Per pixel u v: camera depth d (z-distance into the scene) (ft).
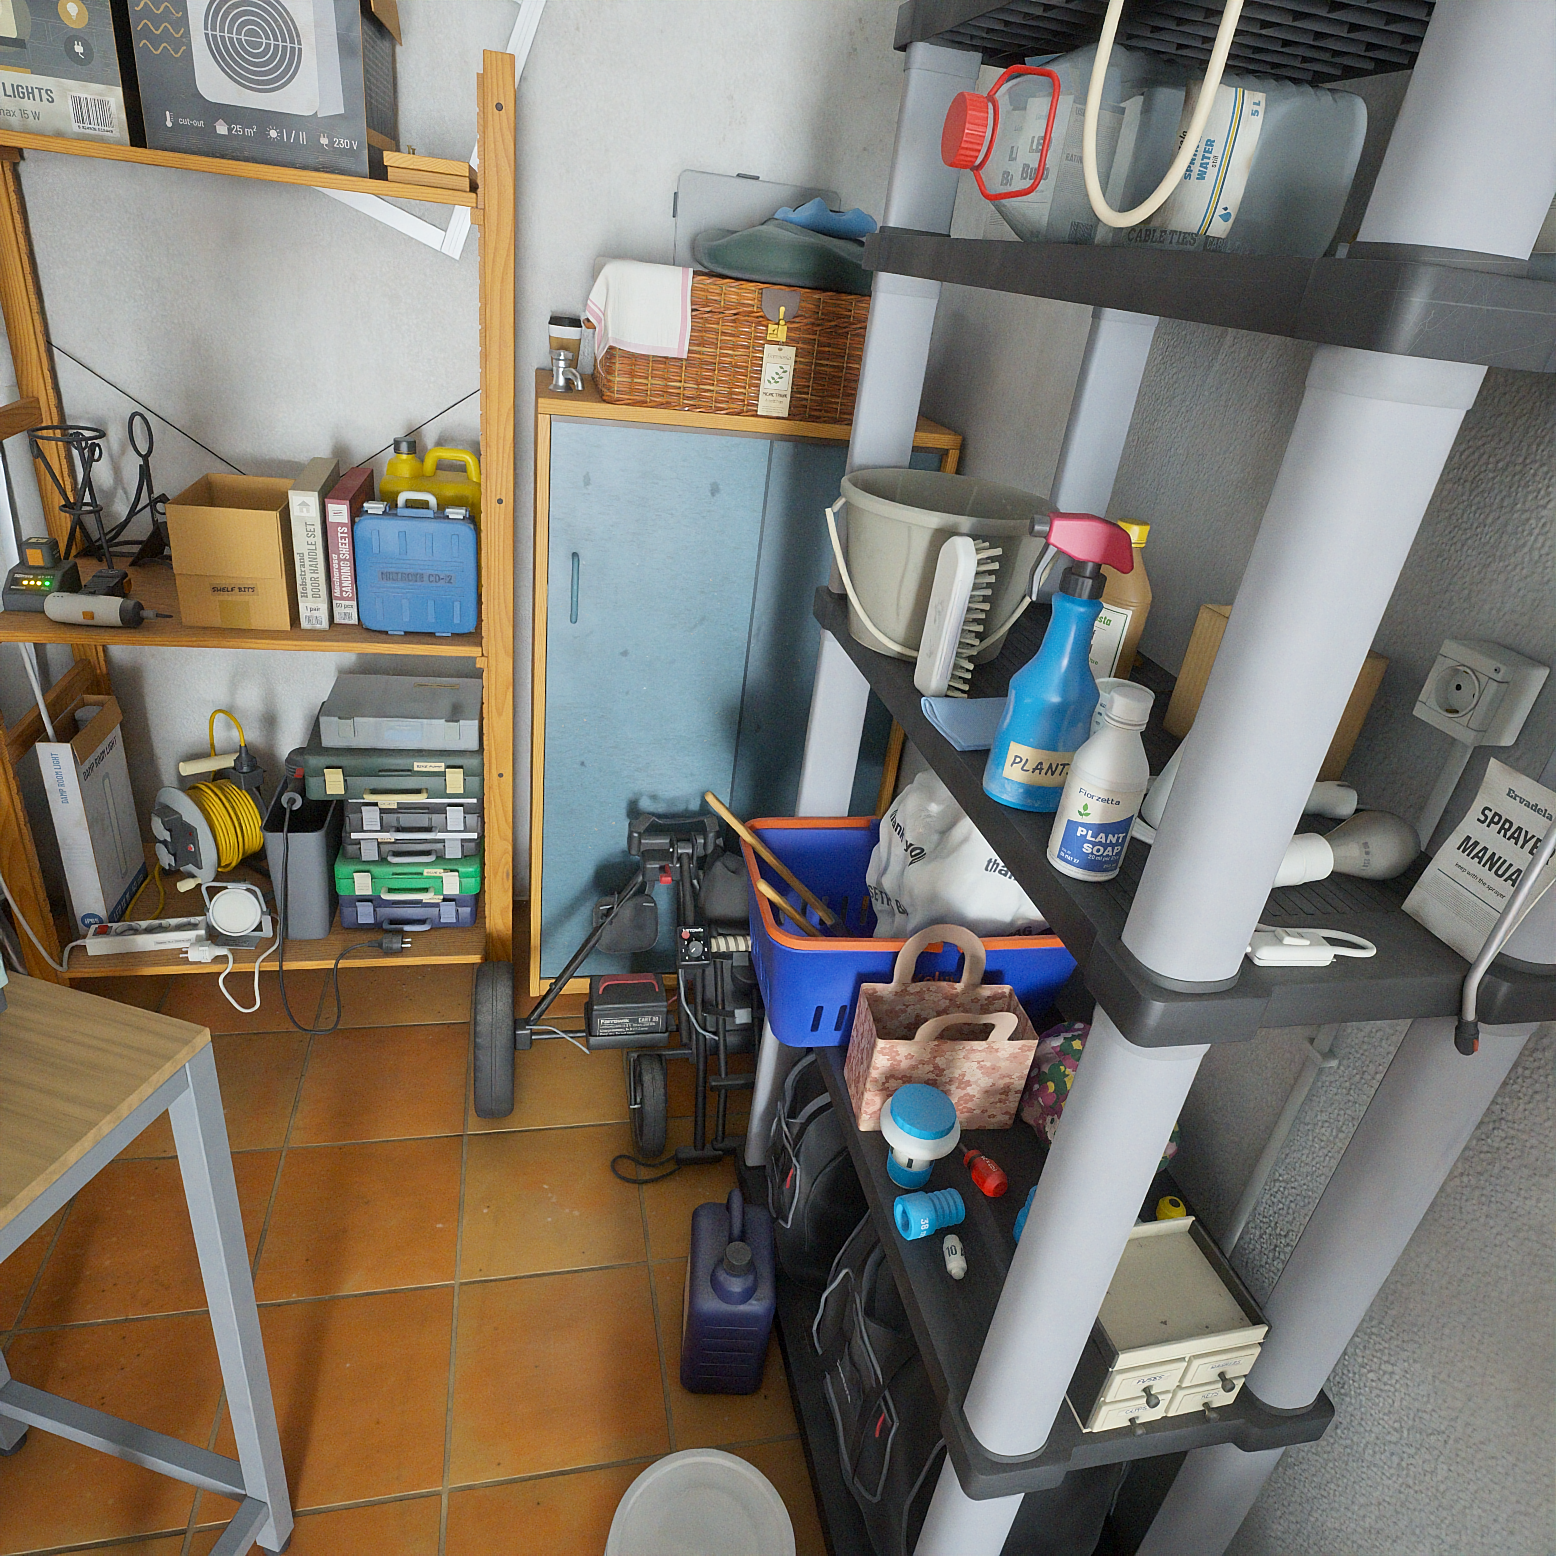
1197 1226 3.516
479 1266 5.727
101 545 6.533
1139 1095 2.442
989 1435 3.100
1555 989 2.524
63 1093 2.886
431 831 6.741
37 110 4.633
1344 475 1.795
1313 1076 3.576
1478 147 1.563
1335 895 2.756
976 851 4.331
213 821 6.886
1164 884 2.243
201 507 5.482
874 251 3.983
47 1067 2.961
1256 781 2.056
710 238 6.079
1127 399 4.456
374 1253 5.722
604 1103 6.898
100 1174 5.964
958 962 4.454
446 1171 6.264
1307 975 2.408
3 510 6.546
